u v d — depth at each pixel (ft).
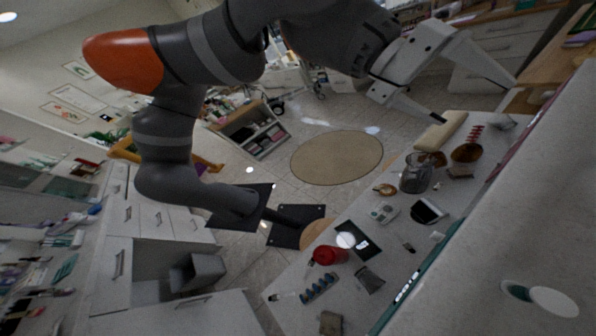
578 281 0.646
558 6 3.205
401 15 5.846
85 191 4.634
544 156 0.978
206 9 11.658
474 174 1.671
